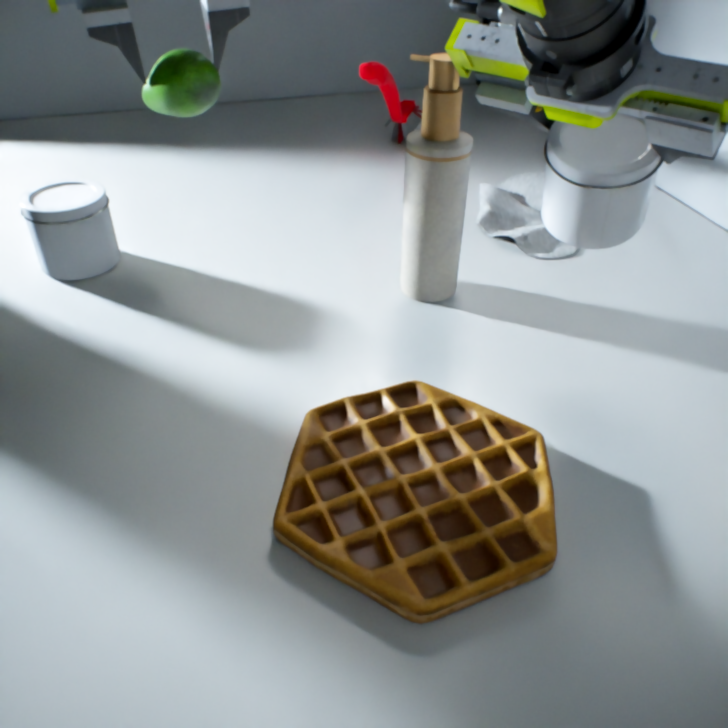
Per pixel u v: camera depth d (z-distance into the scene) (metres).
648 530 0.417
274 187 0.830
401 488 0.419
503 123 1.031
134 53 0.590
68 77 1.013
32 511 0.424
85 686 0.336
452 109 0.528
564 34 0.325
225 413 0.499
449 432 0.459
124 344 0.567
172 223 0.748
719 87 0.346
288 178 0.852
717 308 0.620
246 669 0.344
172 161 0.895
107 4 0.559
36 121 1.018
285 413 0.500
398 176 0.861
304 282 0.650
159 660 0.347
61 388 0.520
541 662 0.349
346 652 0.352
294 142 0.956
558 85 0.348
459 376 0.536
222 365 0.545
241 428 0.486
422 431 0.467
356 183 0.842
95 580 0.385
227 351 0.560
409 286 0.621
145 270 0.665
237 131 0.991
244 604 0.374
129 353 0.557
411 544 0.391
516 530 0.398
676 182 0.808
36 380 0.528
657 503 0.434
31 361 0.547
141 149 0.929
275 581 0.385
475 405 0.481
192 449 0.469
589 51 0.336
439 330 0.587
